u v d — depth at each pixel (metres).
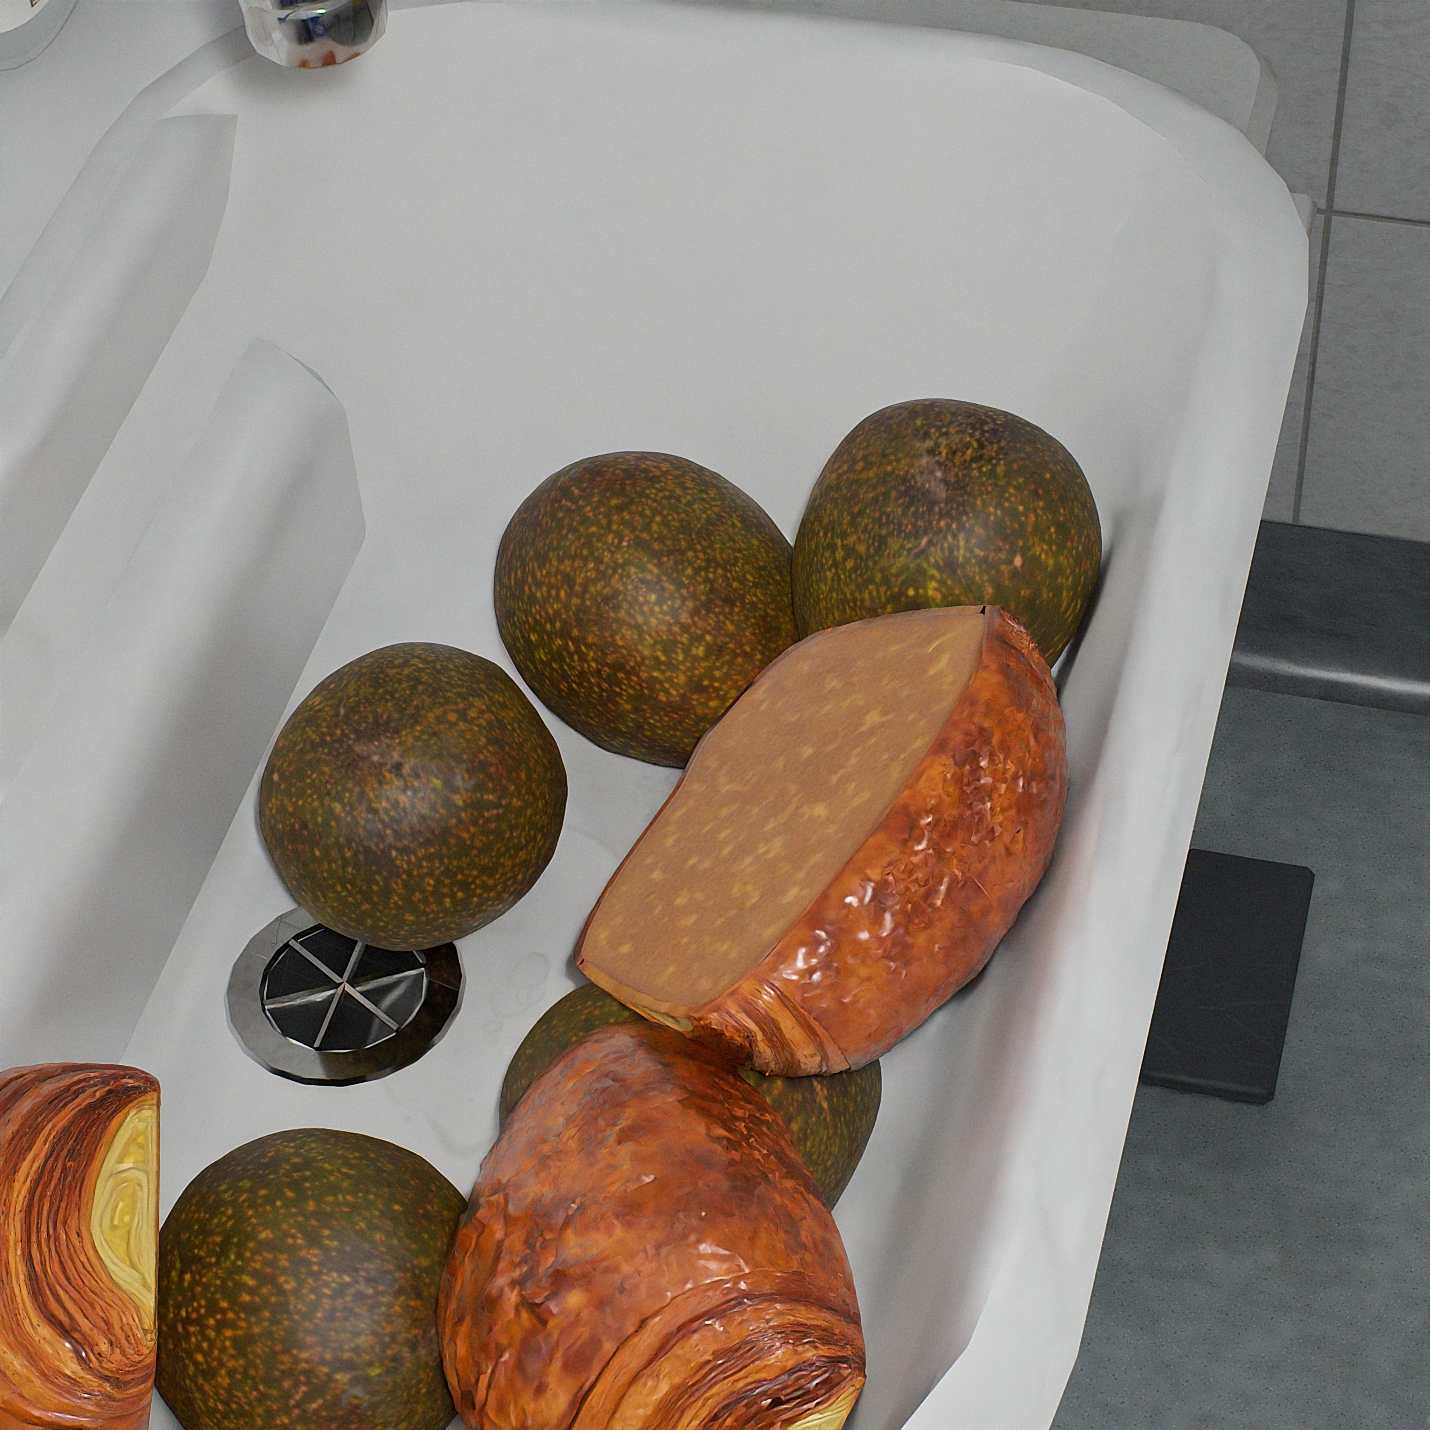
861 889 0.649
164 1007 0.815
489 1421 0.632
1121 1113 0.621
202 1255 0.672
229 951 0.831
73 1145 0.643
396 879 0.771
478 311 0.899
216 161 0.842
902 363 0.879
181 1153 0.791
